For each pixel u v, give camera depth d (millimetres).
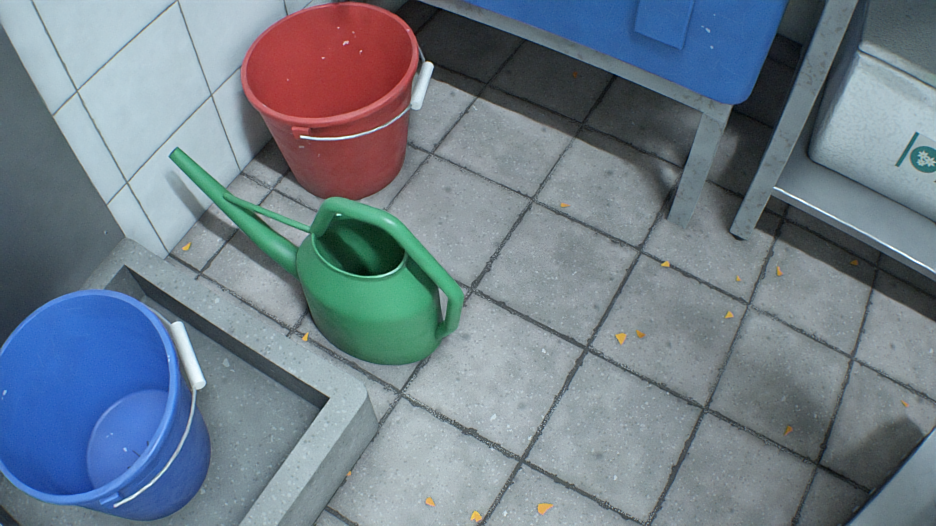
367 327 1003
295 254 1091
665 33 905
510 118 1349
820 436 1012
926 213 1012
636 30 929
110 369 985
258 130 1295
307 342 1126
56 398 927
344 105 1347
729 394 1057
